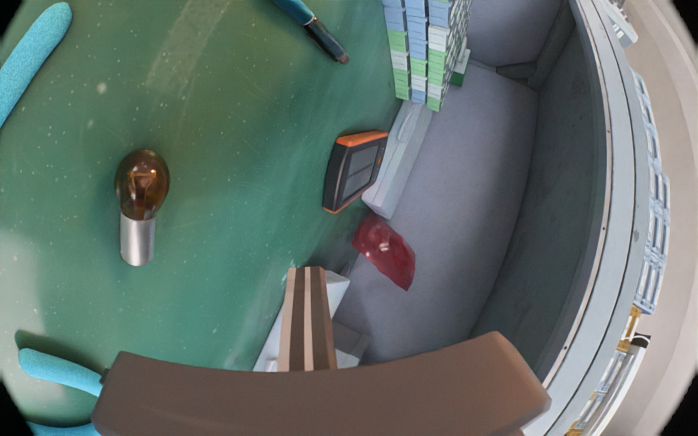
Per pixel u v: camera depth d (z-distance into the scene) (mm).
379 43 211
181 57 68
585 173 217
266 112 127
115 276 71
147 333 92
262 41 99
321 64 151
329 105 184
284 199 182
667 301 495
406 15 185
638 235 103
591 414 174
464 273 459
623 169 118
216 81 89
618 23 178
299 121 159
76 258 51
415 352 448
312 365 52
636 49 913
